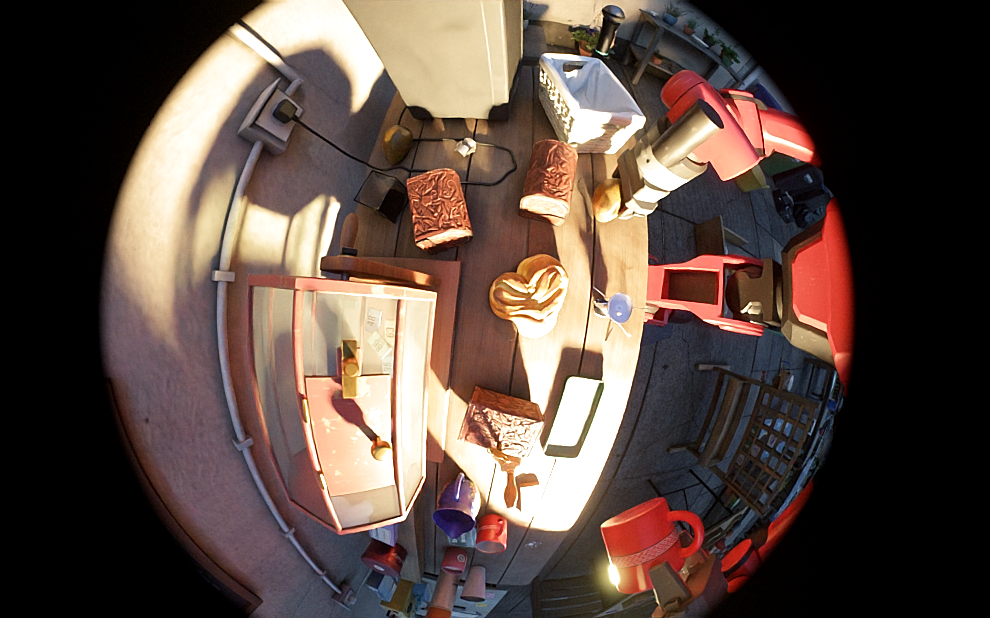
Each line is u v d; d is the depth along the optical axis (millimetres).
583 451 415
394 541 349
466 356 437
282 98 155
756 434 418
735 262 262
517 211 409
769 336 827
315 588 198
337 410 167
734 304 272
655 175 190
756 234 812
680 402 1030
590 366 406
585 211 391
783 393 304
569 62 249
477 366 435
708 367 951
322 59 187
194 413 130
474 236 423
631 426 1089
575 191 391
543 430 425
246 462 217
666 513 104
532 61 867
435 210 339
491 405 343
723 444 712
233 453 192
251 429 253
